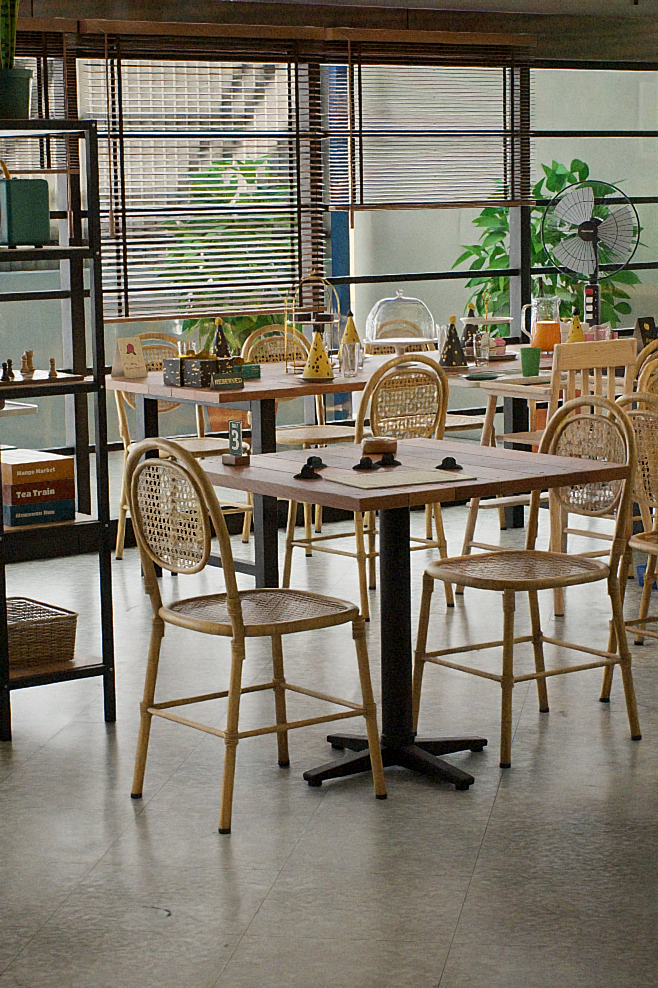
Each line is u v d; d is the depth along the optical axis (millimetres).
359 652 5011
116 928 4208
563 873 4493
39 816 4972
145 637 6939
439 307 12285
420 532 8936
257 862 4604
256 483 5004
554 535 7172
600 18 9816
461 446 5573
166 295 12022
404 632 5260
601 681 6214
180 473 4798
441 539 7335
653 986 3855
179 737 5666
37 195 5661
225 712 5927
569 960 3991
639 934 4122
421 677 5611
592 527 8985
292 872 4533
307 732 5694
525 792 5096
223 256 8728
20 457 5797
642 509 7415
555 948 4055
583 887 4402
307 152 8901
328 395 12741
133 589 7777
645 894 4352
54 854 4685
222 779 5256
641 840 4709
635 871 4498
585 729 5672
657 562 7421
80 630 7069
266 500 7331
